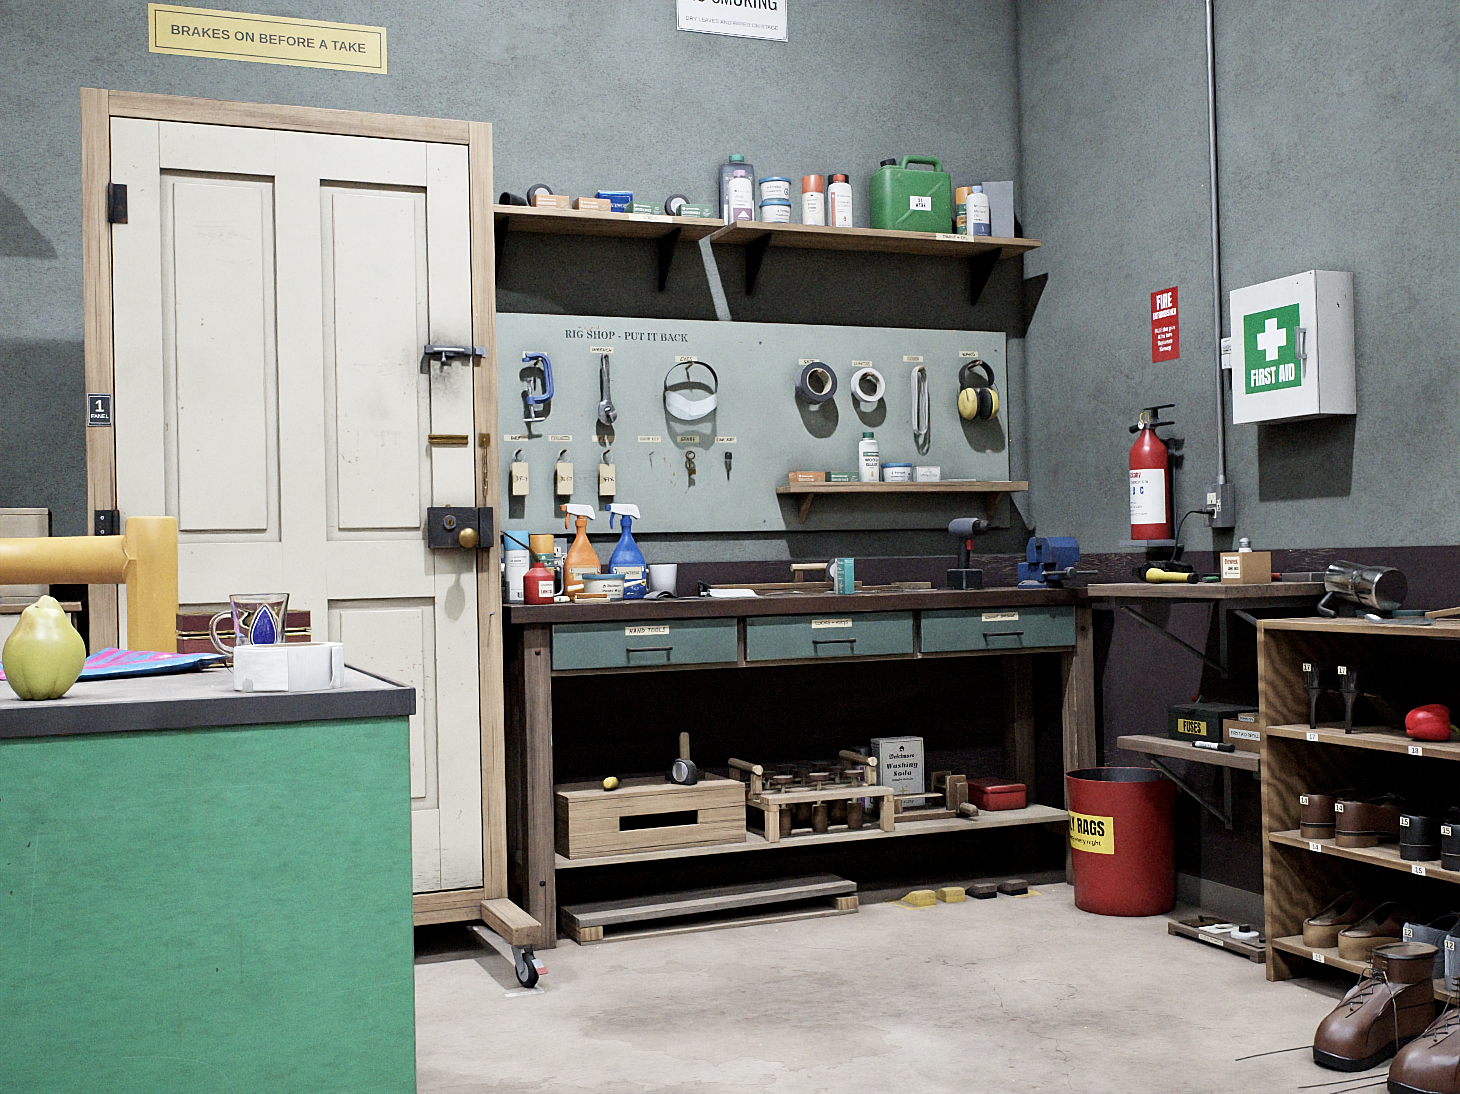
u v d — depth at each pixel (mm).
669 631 4136
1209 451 4267
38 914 1534
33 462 4012
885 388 4902
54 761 1542
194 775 1590
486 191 3955
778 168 4803
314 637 3771
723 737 4690
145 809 1572
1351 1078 2901
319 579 3778
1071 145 4849
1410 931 3209
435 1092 2938
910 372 4936
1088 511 4796
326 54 4306
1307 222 3907
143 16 4133
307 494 3772
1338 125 3804
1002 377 5060
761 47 4791
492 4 4483
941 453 4971
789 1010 3421
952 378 4992
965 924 4185
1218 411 4197
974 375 5022
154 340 3648
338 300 3816
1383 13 3666
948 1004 3440
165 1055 1574
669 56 4679
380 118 3858
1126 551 4620
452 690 3895
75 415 4051
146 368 3640
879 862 4869
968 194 4955
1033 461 5075
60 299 4044
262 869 1612
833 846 4816
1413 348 3598
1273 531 4038
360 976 1647
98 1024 1552
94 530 3590
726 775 4691
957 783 4572
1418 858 3200
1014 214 5112
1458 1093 2746
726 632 4196
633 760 4584
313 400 3782
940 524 4965
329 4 4313
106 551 2559
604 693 4556
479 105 4462
